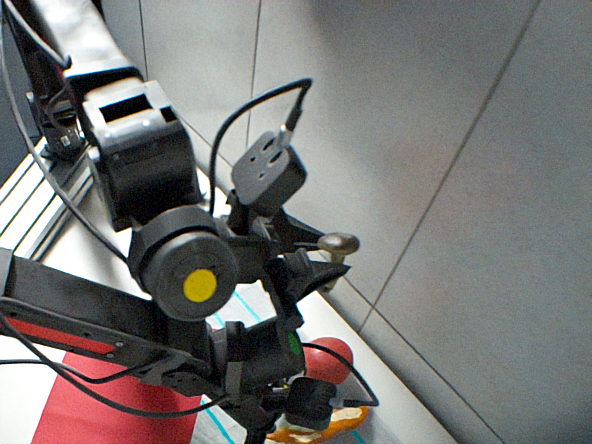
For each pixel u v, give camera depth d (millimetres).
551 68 323
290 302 401
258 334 454
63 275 382
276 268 410
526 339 461
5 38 951
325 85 518
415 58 411
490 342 503
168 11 697
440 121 424
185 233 325
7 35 948
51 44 391
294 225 446
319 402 482
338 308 725
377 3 413
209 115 754
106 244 371
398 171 495
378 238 574
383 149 497
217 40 636
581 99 317
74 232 815
